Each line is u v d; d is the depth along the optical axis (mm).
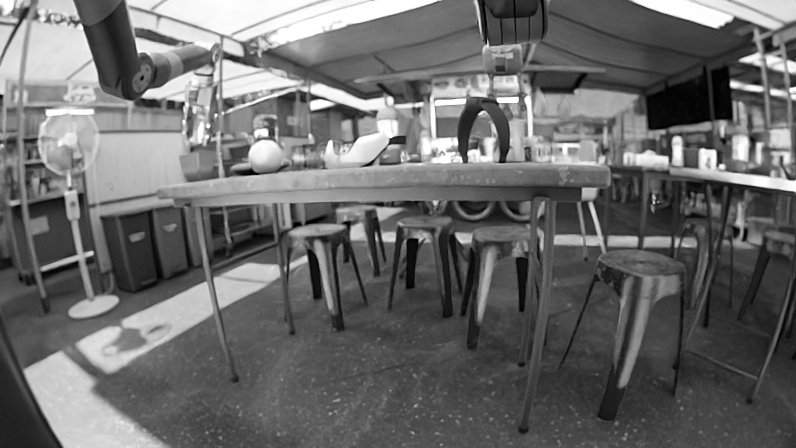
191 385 1039
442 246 1593
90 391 872
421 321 1580
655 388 864
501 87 3787
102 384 934
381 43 4216
